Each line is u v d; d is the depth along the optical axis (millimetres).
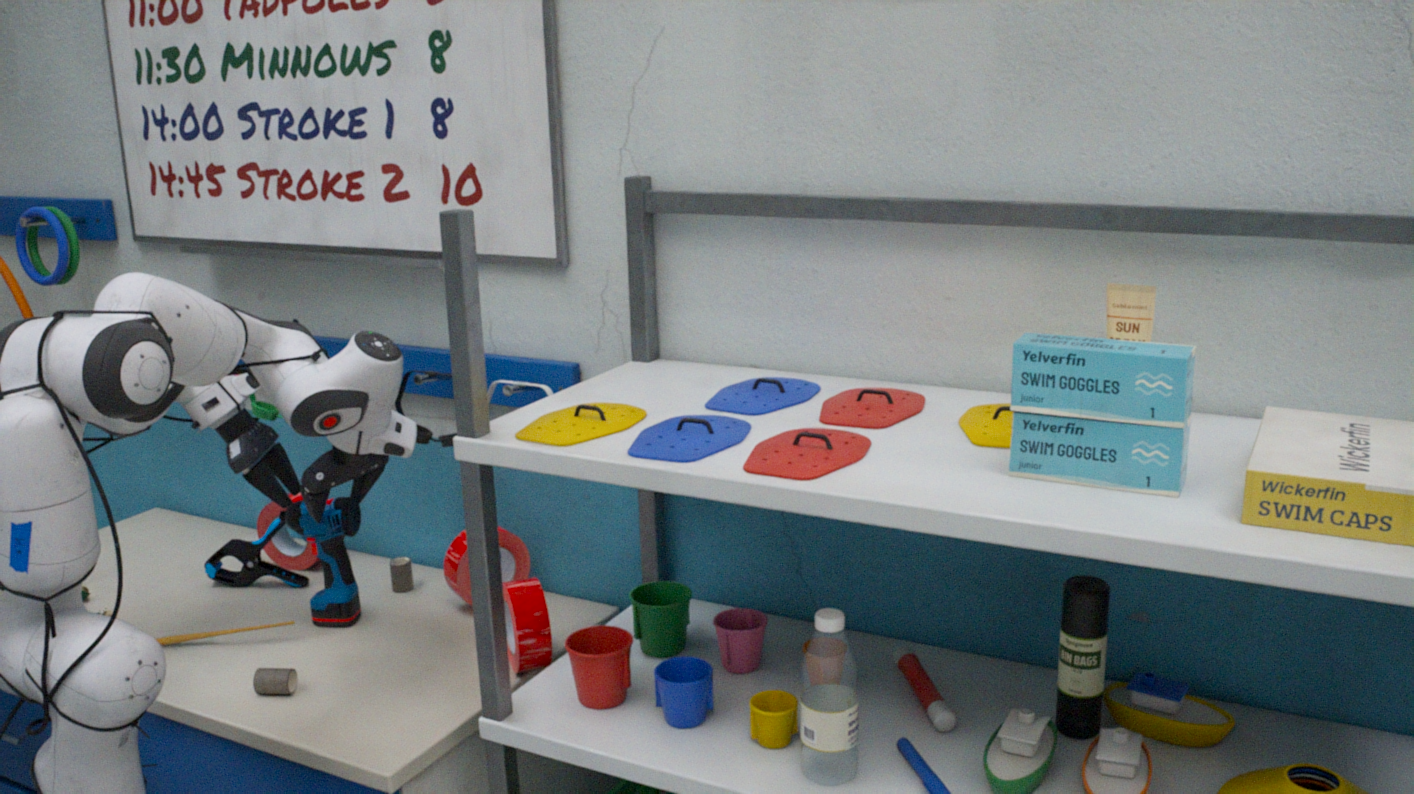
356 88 1985
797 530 1821
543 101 1824
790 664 1713
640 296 1802
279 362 1689
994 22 1509
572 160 1845
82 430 1341
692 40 1705
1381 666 1479
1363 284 1387
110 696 1283
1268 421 1276
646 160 1786
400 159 1978
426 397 2100
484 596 1539
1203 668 1585
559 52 1810
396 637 1916
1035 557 1657
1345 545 1090
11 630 1320
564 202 1862
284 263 2182
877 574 1777
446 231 1424
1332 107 1358
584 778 1984
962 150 1568
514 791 1625
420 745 1607
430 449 2126
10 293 2595
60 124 2382
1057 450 1267
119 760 1368
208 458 2413
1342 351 1415
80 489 1303
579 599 2035
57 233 2266
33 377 1303
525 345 1973
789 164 1684
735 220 1743
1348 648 1493
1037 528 1173
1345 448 1183
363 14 1942
